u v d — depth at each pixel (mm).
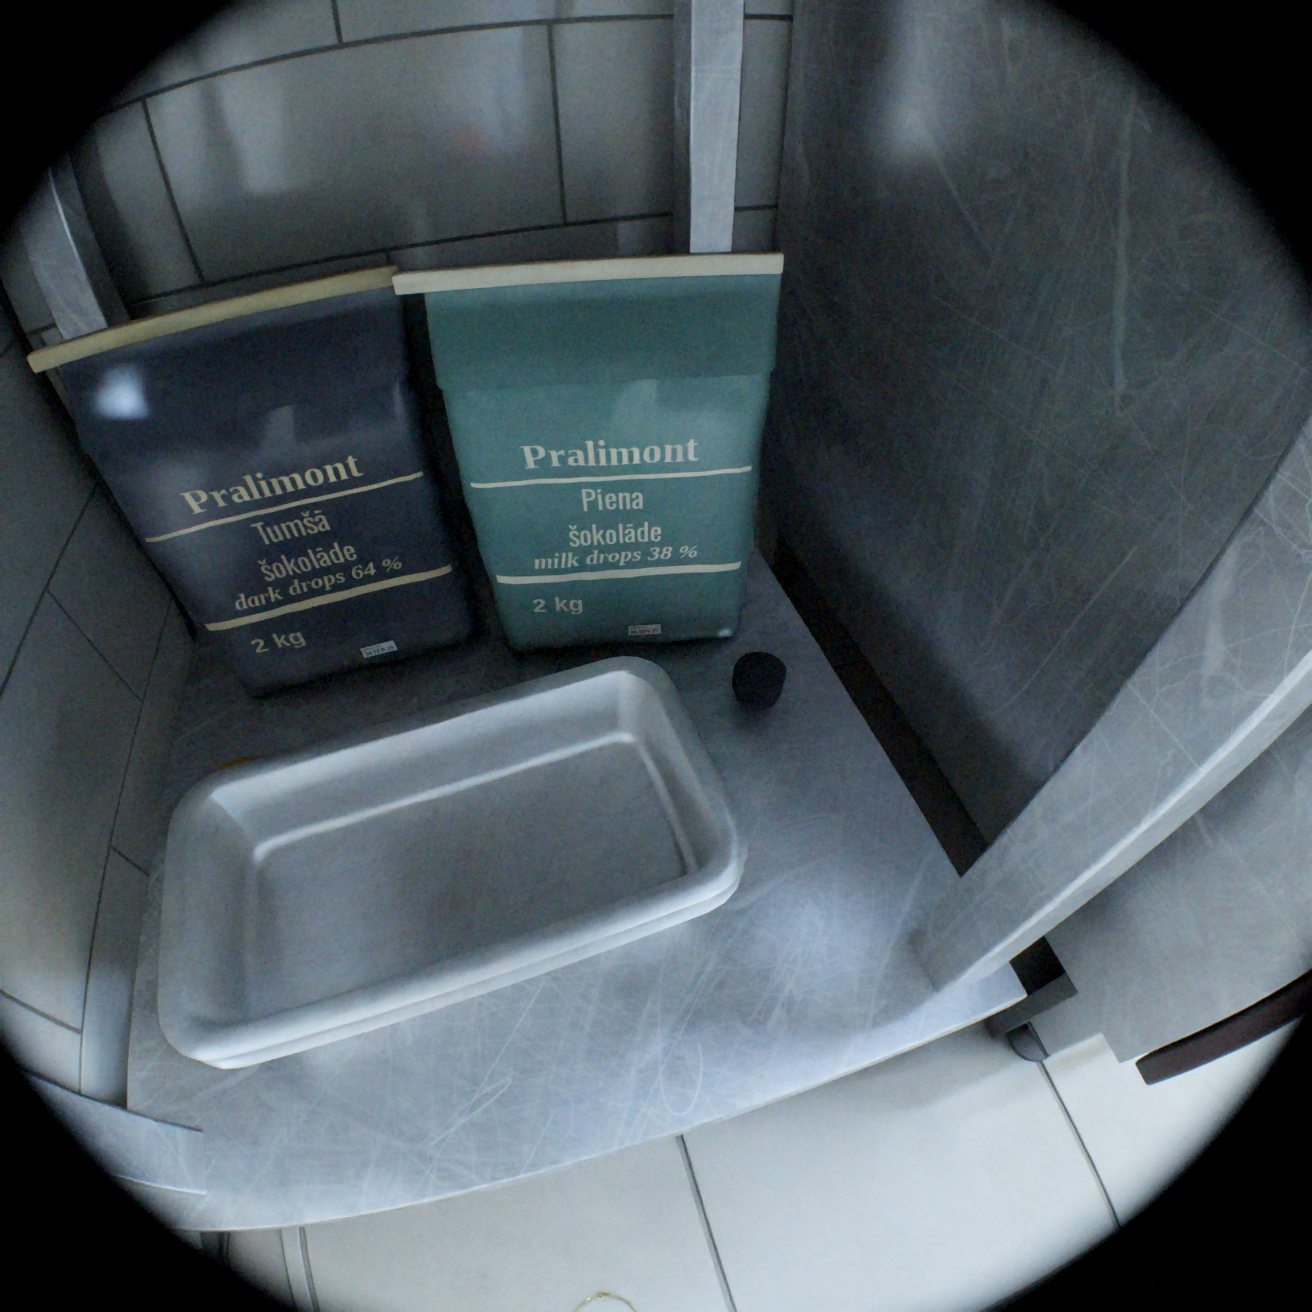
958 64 319
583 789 453
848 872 433
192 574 431
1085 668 351
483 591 624
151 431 363
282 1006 357
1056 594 362
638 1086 351
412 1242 421
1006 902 297
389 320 396
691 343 388
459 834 432
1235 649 168
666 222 555
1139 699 205
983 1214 422
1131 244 261
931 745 522
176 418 366
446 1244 422
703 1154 464
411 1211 436
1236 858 274
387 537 465
